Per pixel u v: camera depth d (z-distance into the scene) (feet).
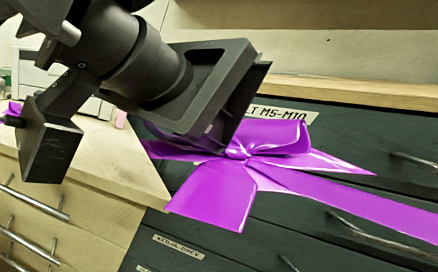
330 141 0.735
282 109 0.765
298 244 0.904
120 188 0.703
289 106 0.754
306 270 0.927
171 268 1.304
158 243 1.282
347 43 1.482
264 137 0.438
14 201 1.189
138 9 0.342
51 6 0.180
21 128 0.388
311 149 0.432
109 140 1.046
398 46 1.382
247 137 0.465
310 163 0.393
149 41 0.284
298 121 0.427
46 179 0.301
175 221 1.165
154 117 0.360
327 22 1.492
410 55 1.372
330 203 0.305
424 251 0.642
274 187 0.353
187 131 0.295
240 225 0.297
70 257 1.118
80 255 1.066
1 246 1.507
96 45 0.271
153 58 0.296
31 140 0.303
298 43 1.599
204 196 0.361
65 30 0.198
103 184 0.733
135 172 0.772
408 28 1.338
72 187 0.908
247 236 1.000
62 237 1.086
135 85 0.347
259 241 0.981
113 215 0.849
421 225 0.254
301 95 0.716
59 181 0.313
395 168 0.683
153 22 2.018
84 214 0.935
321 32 1.523
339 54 1.519
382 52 1.422
